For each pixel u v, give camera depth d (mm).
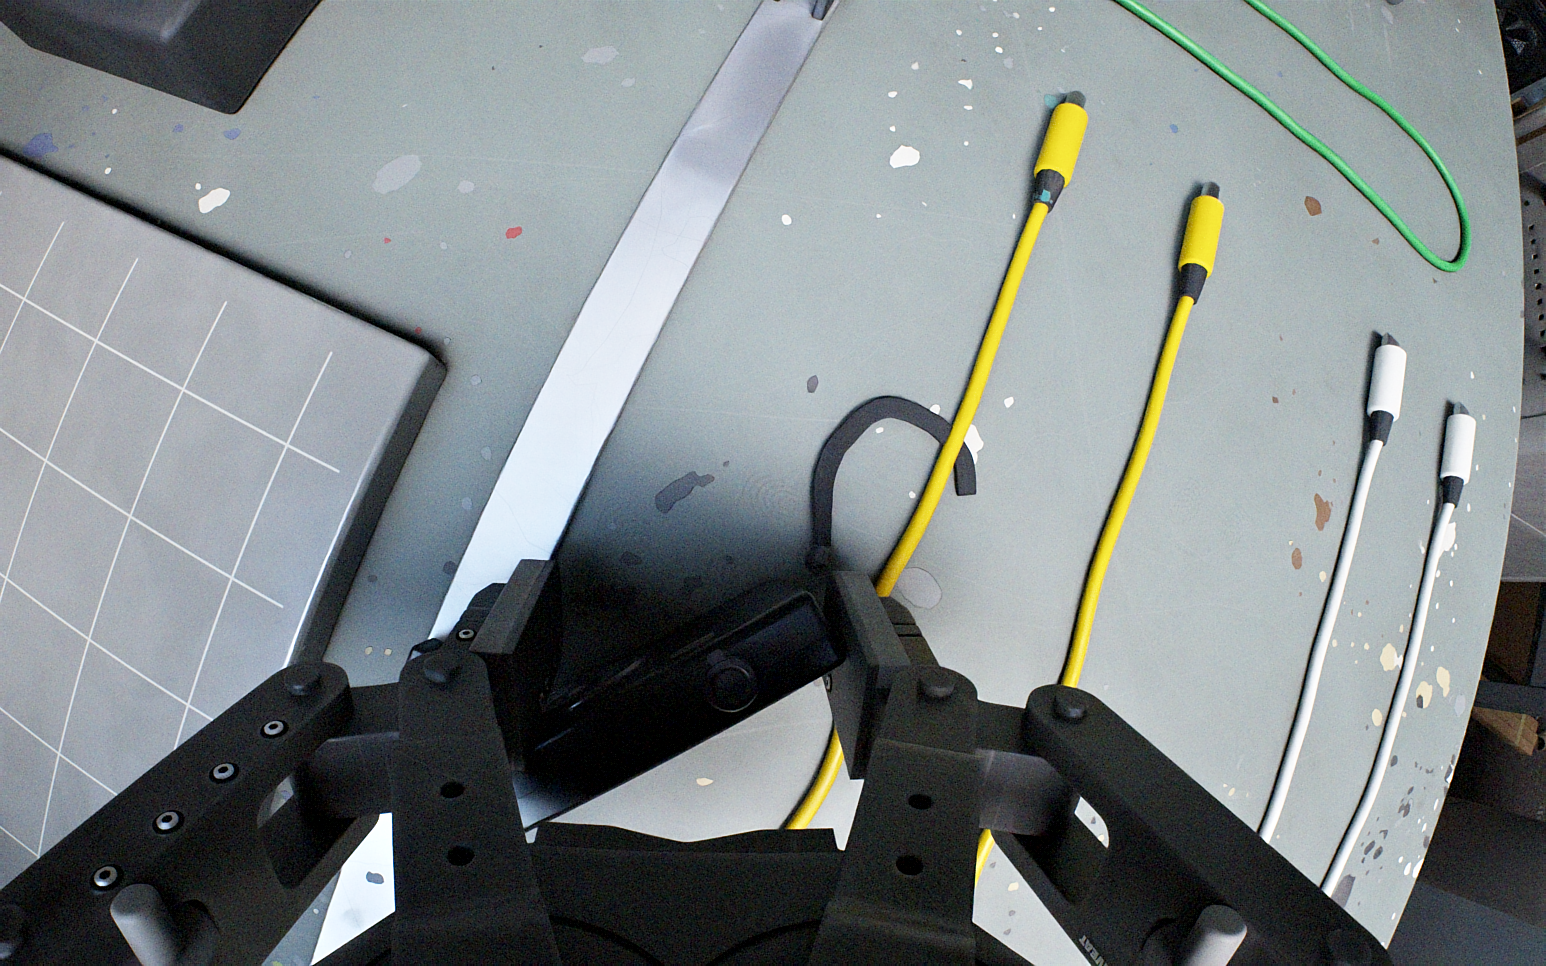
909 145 169
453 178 151
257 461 126
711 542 154
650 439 154
